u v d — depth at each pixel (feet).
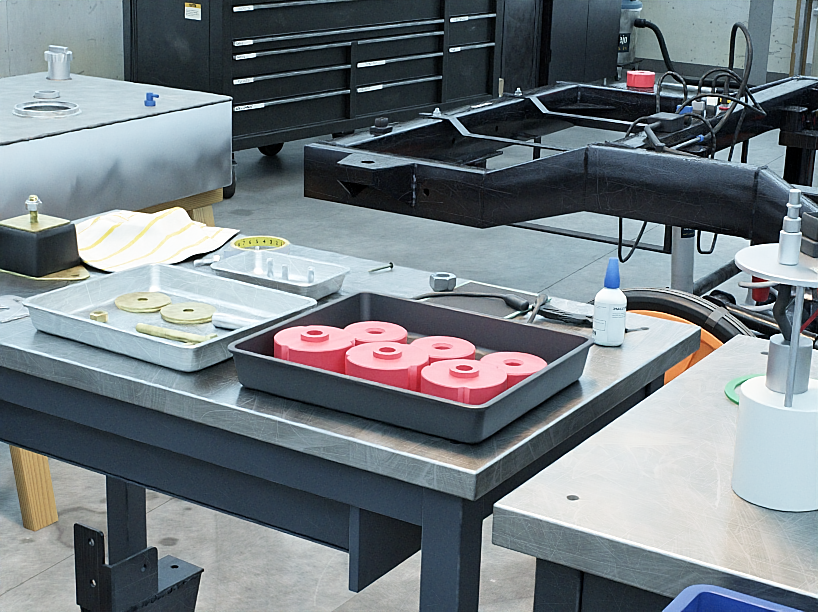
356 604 9.575
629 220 19.627
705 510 4.339
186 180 11.352
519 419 4.980
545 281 16.773
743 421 4.387
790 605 3.909
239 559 10.121
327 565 10.075
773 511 4.346
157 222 6.811
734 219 10.203
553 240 18.519
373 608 9.531
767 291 11.367
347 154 11.797
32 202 6.410
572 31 28.313
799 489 4.325
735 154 24.093
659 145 10.613
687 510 4.335
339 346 5.191
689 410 5.107
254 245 6.956
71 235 6.478
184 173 11.317
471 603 4.916
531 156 23.449
